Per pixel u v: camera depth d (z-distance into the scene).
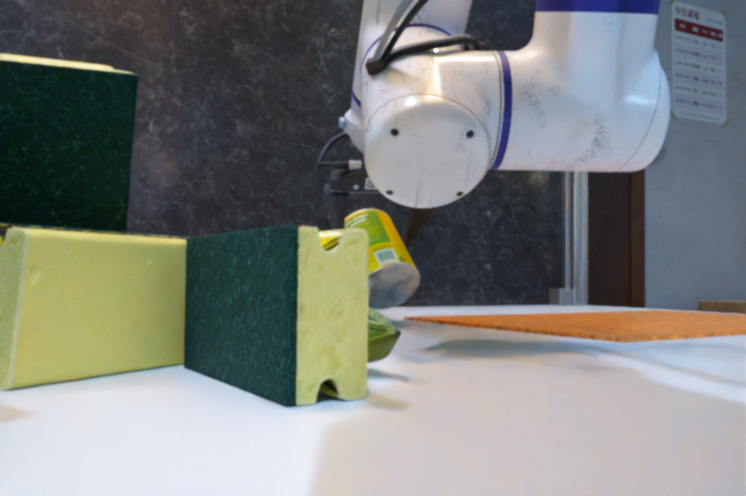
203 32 1.167
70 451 0.228
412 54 0.570
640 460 0.224
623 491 0.191
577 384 0.383
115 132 0.421
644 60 0.560
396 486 0.193
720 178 2.608
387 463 0.217
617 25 0.540
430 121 0.515
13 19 1.031
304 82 1.253
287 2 1.241
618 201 2.416
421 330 0.756
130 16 1.111
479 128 0.527
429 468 0.212
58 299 0.360
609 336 0.652
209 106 1.168
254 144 1.204
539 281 1.505
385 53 0.563
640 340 0.646
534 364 0.469
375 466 0.213
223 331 0.377
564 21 0.552
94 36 1.084
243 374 0.351
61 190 0.407
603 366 0.462
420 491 0.189
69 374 0.372
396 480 0.199
